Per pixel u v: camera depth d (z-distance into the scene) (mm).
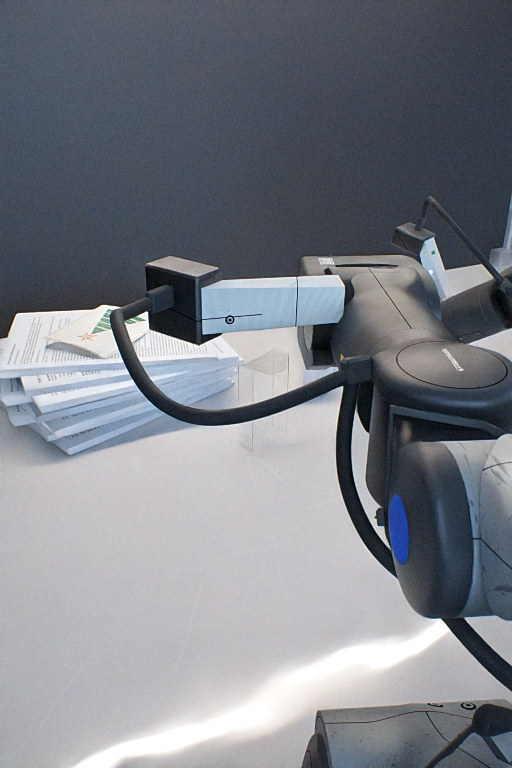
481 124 1544
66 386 935
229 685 611
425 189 1547
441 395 294
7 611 686
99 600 700
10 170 1153
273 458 934
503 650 648
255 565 747
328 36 1305
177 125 1246
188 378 1025
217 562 751
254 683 613
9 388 970
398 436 301
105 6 1119
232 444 964
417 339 348
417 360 317
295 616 683
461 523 237
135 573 735
